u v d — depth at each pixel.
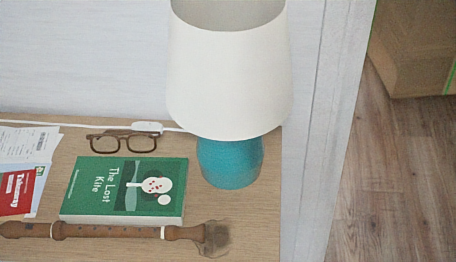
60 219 0.864
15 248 0.838
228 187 0.904
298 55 0.936
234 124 0.746
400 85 2.226
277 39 0.702
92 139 0.966
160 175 0.910
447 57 2.150
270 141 0.998
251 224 0.863
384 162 2.022
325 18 0.863
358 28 0.878
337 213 1.855
